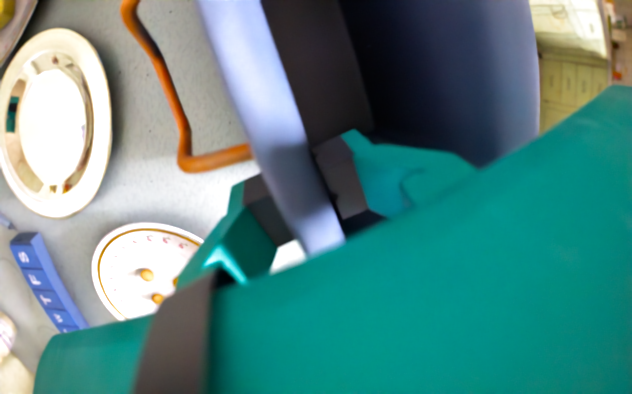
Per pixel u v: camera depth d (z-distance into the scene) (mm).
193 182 162
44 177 95
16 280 81
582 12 533
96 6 78
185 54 129
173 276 171
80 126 105
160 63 59
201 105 147
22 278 87
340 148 62
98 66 91
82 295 133
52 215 98
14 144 67
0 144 53
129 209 143
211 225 178
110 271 136
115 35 97
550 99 1532
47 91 79
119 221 141
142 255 153
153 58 56
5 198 69
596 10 429
